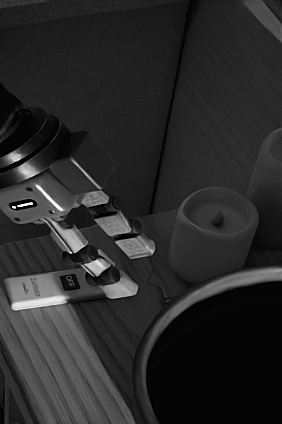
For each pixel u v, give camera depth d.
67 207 0.728
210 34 1.474
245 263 1.189
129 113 1.655
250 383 1.024
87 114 1.626
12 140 0.705
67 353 1.097
